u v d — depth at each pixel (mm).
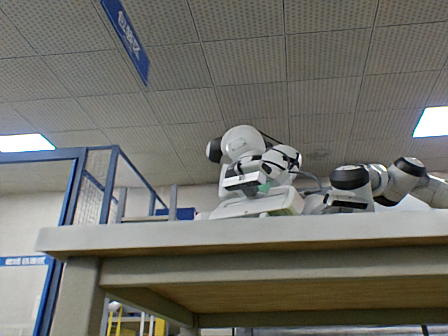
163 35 3233
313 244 500
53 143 4732
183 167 5313
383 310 1016
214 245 500
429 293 824
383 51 3416
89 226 523
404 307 1002
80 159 2948
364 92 3916
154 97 3959
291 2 2955
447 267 489
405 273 491
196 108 4130
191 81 3746
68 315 498
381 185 1338
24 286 5262
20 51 3380
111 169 2872
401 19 3106
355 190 1143
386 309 1017
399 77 3720
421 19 3108
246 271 513
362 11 3034
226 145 1291
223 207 960
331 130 4528
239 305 950
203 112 4194
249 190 917
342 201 1033
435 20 3118
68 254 532
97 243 510
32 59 3467
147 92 3884
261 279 506
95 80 3722
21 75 3651
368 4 2977
